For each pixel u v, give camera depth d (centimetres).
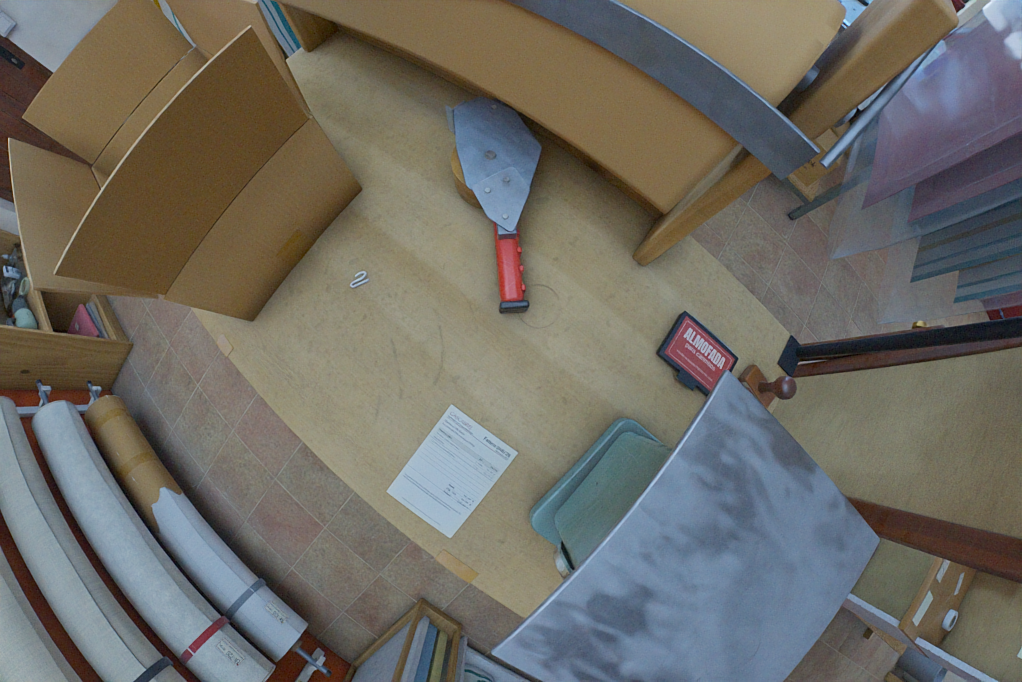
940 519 18.9
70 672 27.4
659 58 15.7
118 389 126.0
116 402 104.2
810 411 55.1
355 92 47.6
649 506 17.4
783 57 11.7
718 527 17.1
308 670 91.0
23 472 49.4
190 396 126.0
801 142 13.4
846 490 35.9
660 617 16.4
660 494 17.5
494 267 43.5
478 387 41.7
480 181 38.7
